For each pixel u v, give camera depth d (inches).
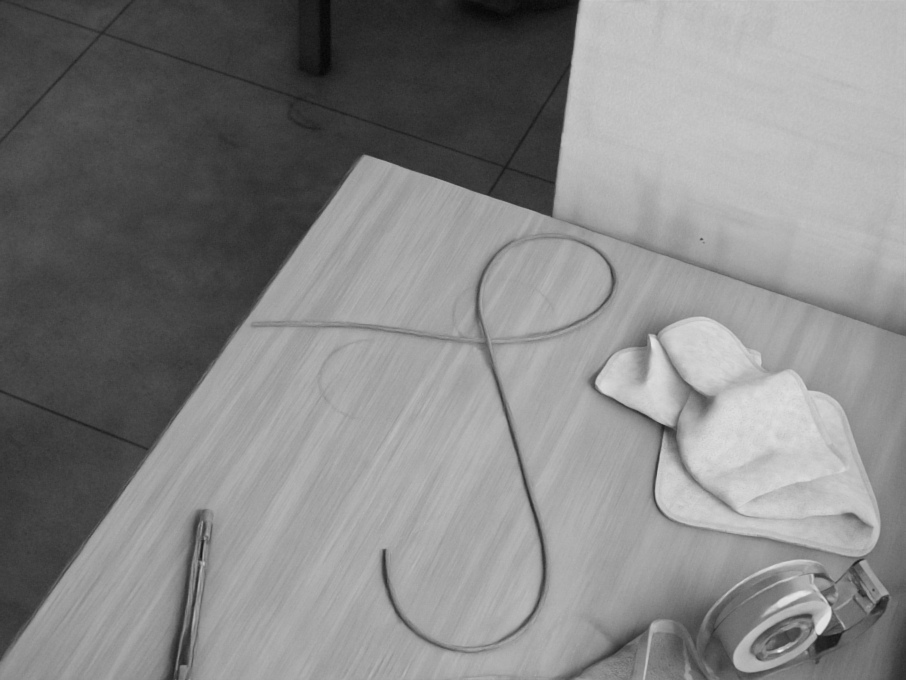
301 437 38.51
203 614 35.36
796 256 42.00
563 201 43.94
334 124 89.70
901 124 38.09
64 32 93.56
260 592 35.77
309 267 41.99
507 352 40.48
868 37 36.90
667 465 38.33
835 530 37.42
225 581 35.91
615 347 40.75
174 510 37.03
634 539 37.12
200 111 89.86
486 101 91.49
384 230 42.95
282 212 85.22
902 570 36.93
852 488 37.98
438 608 35.73
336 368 39.90
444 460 38.28
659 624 34.93
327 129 89.41
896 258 40.76
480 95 91.78
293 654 34.84
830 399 39.62
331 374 39.77
